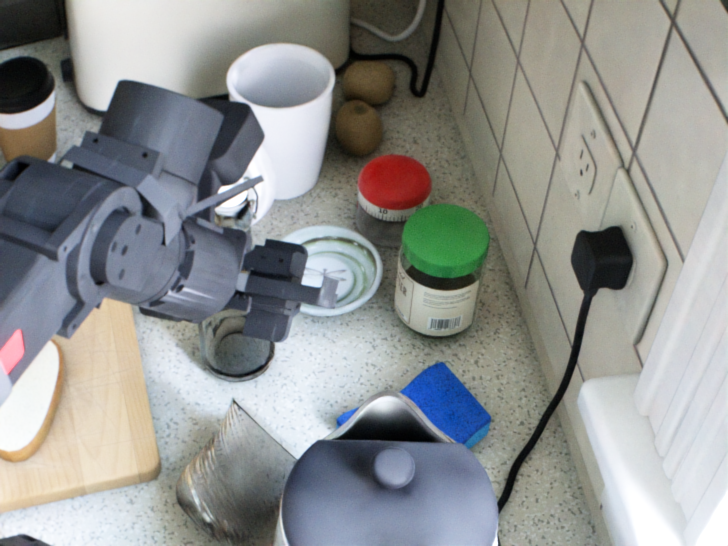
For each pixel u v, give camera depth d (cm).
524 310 102.0
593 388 78.2
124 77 103.5
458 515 66.7
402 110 112.5
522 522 92.4
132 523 88.8
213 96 108.9
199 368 96.0
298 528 65.5
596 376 88.7
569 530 92.5
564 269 91.5
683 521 74.1
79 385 91.9
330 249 101.9
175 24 99.9
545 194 92.7
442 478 67.6
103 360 93.3
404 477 65.2
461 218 93.3
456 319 96.8
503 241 105.2
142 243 57.8
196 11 99.5
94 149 59.1
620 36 72.3
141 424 90.9
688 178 67.1
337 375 97.0
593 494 93.6
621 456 75.9
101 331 94.6
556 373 98.0
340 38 109.3
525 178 96.9
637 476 75.3
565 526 92.7
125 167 58.4
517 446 95.6
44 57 112.2
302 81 101.5
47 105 97.5
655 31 67.2
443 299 94.1
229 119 67.9
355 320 99.8
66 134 107.2
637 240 74.6
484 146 107.0
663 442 74.7
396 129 111.2
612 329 83.7
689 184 67.1
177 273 64.9
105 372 92.7
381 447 68.5
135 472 88.9
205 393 94.9
